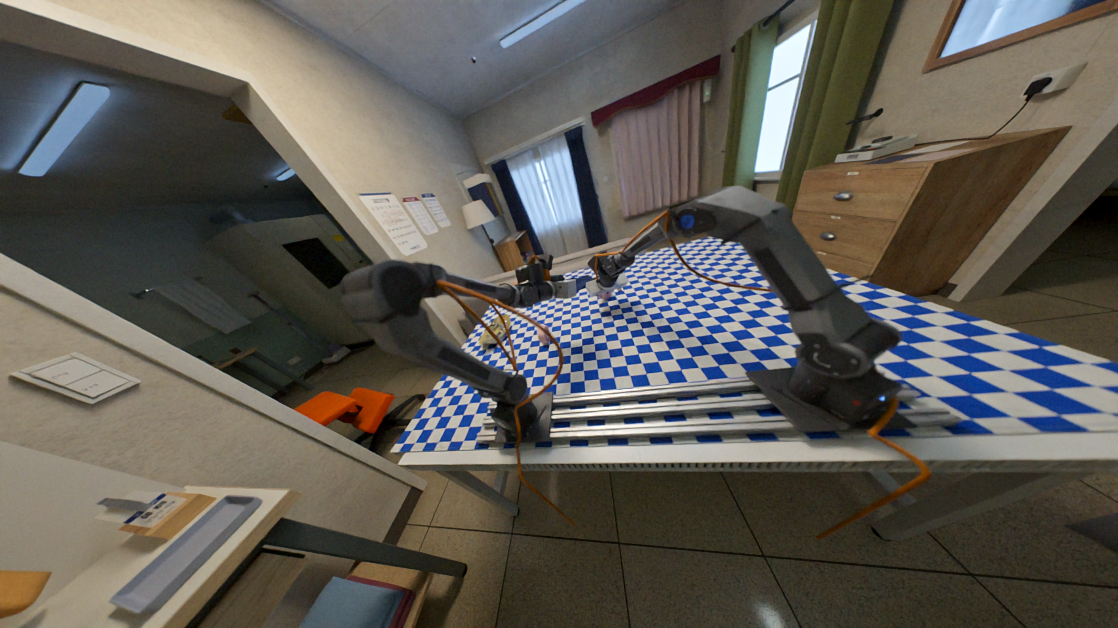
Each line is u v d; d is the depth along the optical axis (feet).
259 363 8.985
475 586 2.672
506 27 5.550
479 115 9.153
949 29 3.228
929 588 1.828
